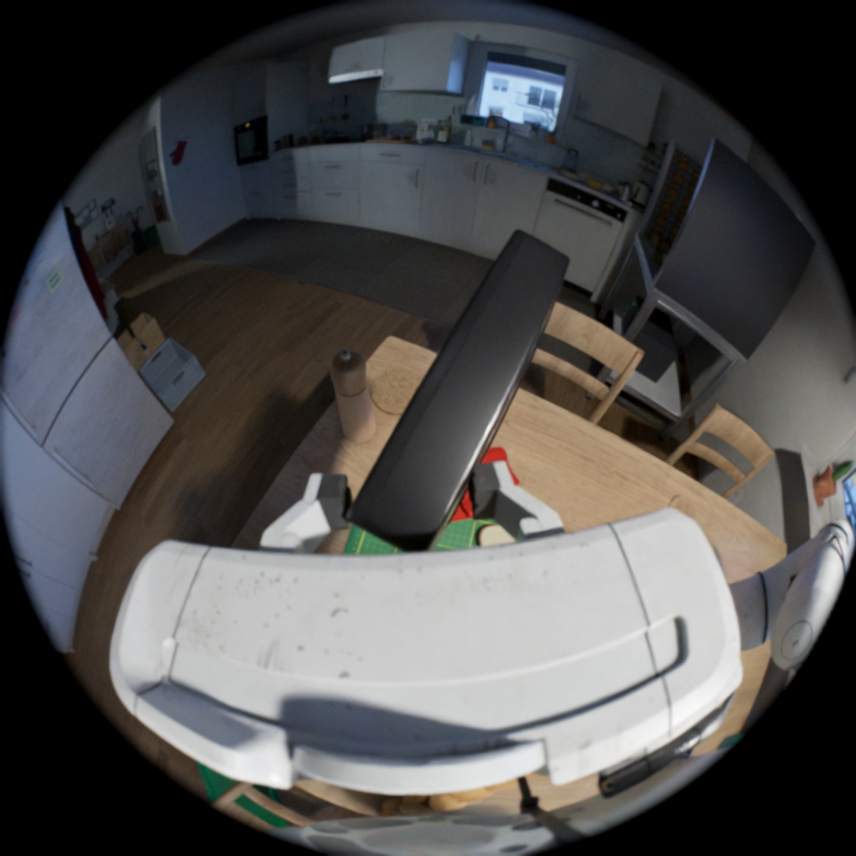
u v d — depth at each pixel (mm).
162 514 1030
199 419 1314
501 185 1690
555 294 132
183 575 68
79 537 650
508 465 505
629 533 78
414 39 802
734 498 928
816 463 409
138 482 1078
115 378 789
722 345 898
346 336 1670
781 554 404
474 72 1199
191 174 1595
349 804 169
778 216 286
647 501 491
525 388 1580
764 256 473
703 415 1453
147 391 1003
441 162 1693
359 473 481
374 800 183
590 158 1541
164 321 1713
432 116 1719
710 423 628
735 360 891
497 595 69
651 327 1294
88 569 723
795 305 561
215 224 2361
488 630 61
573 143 1497
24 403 270
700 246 674
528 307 128
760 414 878
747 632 147
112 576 777
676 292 883
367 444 509
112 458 865
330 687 50
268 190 2324
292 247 2257
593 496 491
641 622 55
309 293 1876
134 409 951
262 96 1240
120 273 2360
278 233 2445
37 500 366
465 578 74
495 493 115
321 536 116
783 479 612
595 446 545
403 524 111
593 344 716
